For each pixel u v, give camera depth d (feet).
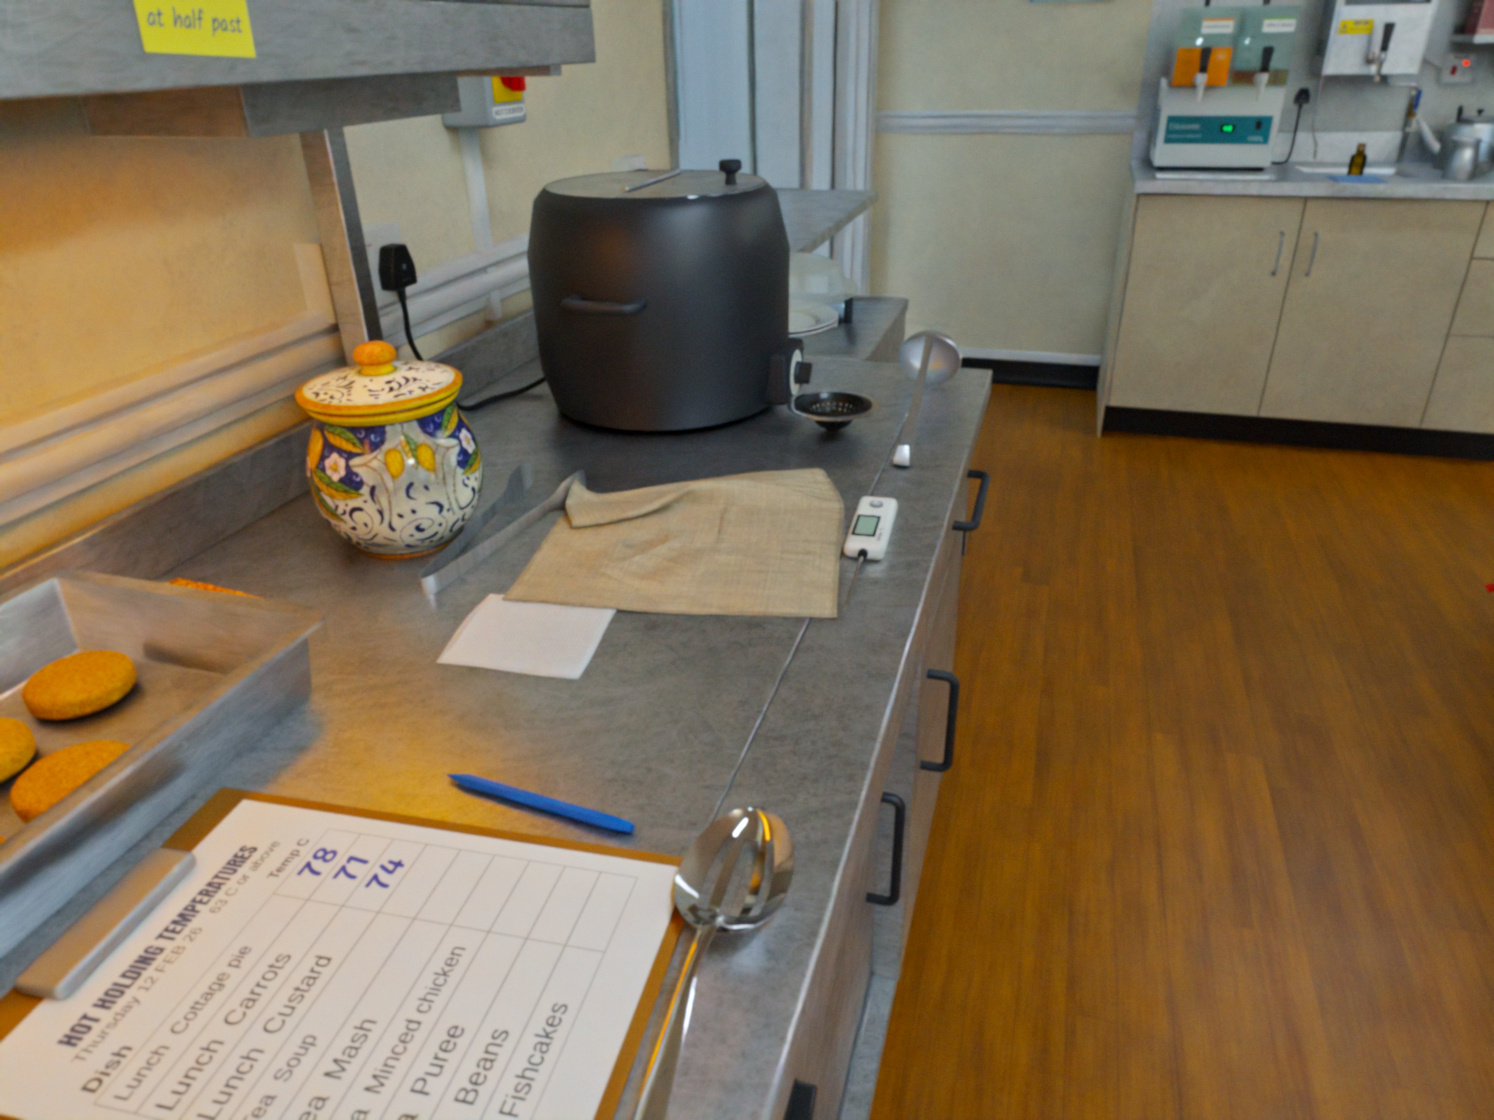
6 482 2.636
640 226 3.632
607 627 2.738
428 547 3.137
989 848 6.065
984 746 6.934
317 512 3.451
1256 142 11.037
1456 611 8.409
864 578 2.958
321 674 2.559
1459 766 6.653
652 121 6.494
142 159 2.986
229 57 1.767
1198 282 11.085
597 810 2.086
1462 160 10.155
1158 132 11.287
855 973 3.961
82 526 2.939
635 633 2.707
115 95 2.218
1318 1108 4.568
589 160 5.720
